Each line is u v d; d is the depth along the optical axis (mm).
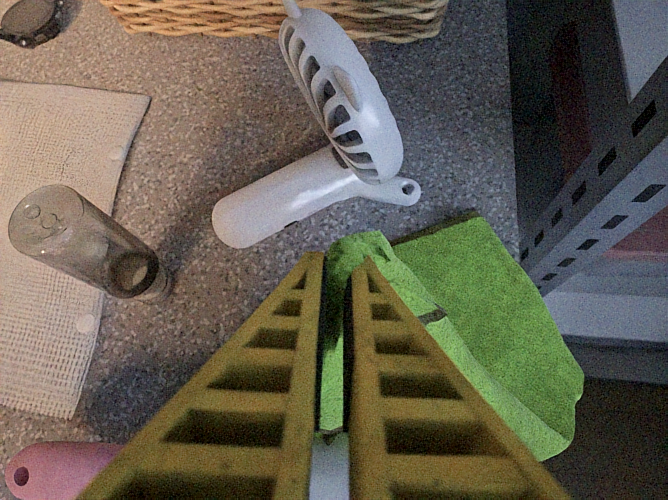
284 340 72
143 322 264
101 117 326
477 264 248
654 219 401
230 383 64
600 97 264
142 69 343
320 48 174
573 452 994
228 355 63
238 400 56
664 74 196
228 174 297
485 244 249
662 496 944
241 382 64
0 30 355
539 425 182
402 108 303
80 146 319
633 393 1027
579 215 278
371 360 64
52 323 264
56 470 201
